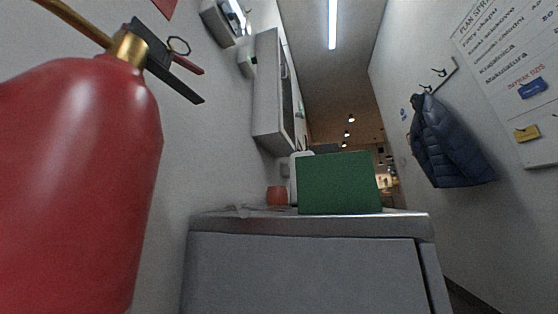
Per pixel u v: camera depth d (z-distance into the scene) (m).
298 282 0.195
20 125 0.073
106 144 0.095
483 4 0.716
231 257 0.233
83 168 0.084
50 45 0.143
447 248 1.186
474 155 0.789
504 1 0.634
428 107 1.005
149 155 0.124
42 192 0.072
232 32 0.435
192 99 0.237
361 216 0.195
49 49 0.143
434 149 1.016
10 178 0.067
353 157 0.246
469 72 0.854
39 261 0.067
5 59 0.119
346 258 0.186
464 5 0.818
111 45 0.135
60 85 0.086
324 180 0.246
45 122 0.078
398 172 1.914
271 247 0.219
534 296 0.655
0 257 0.060
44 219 0.070
